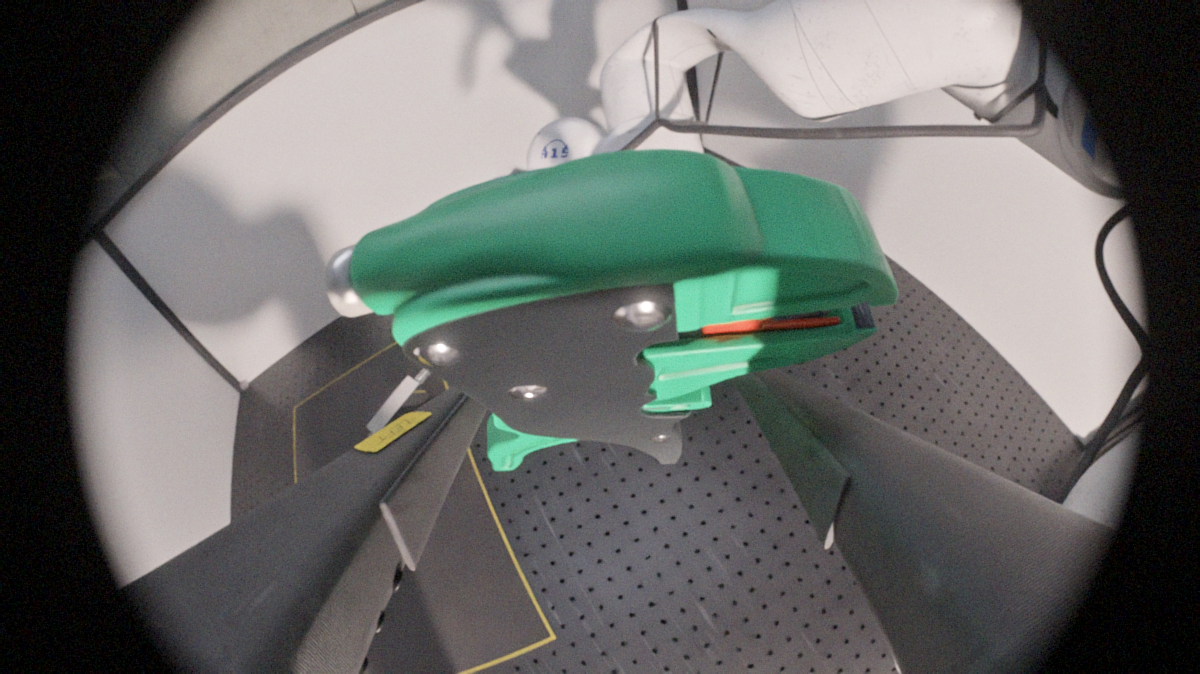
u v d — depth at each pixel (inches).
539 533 18.85
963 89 5.60
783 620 14.16
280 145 21.13
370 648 15.32
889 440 2.03
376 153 26.32
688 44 9.92
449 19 21.78
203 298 23.51
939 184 18.54
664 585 16.35
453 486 21.04
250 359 29.84
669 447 5.73
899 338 21.60
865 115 20.95
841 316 2.55
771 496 17.91
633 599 16.17
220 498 21.26
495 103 28.60
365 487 1.97
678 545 17.40
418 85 24.42
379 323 31.26
